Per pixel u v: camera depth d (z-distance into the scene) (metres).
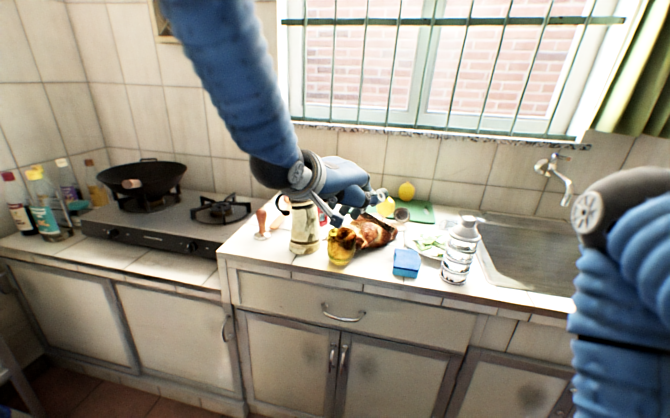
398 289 0.781
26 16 1.156
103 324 1.199
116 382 1.357
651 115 0.927
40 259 1.106
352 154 1.264
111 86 1.402
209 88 0.318
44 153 1.276
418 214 1.132
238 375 1.141
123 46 1.306
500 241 1.119
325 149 1.283
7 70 1.123
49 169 1.303
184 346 1.159
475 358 0.834
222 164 1.435
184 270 1.026
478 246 0.949
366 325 0.879
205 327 1.079
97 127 1.484
